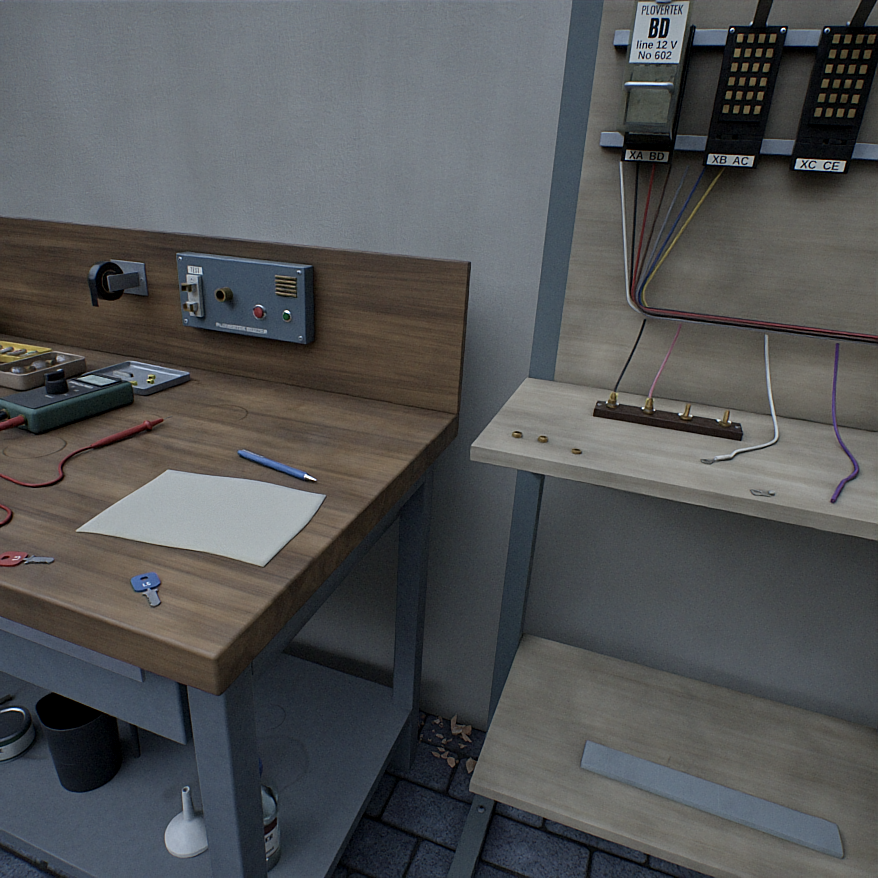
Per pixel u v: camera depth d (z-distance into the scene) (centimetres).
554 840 121.2
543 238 102.7
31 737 112.4
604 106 78.2
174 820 99.7
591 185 81.9
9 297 132.2
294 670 134.1
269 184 115.8
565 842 121.0
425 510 109.2
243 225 120.6
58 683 68.2
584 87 79.3
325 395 111.4
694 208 78.8
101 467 80.7
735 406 85.3
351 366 109.7
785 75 71.0
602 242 83.8
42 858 96.9
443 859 116.6
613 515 115.4
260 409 103.2
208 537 66.8
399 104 103.1
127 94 119.3
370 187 109.6
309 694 128.2
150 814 102.4
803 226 75.5
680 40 58.7
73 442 87.2
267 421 98.5
